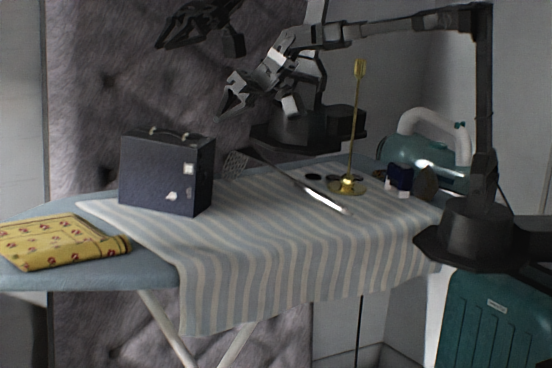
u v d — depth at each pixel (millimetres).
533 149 3234
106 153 2679
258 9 2870
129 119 2700
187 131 2809
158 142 2266
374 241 2340
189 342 2911
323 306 3558
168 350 2881
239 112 2390
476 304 3087
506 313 3016
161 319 2289
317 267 2269
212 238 2229
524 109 3241
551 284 3084
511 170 3300
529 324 2964
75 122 2619
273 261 2186
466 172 2642
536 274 3134
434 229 2372
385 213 2446
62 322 2712
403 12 3373
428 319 3607
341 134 2869
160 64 2726
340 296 2331
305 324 3128
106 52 2636
